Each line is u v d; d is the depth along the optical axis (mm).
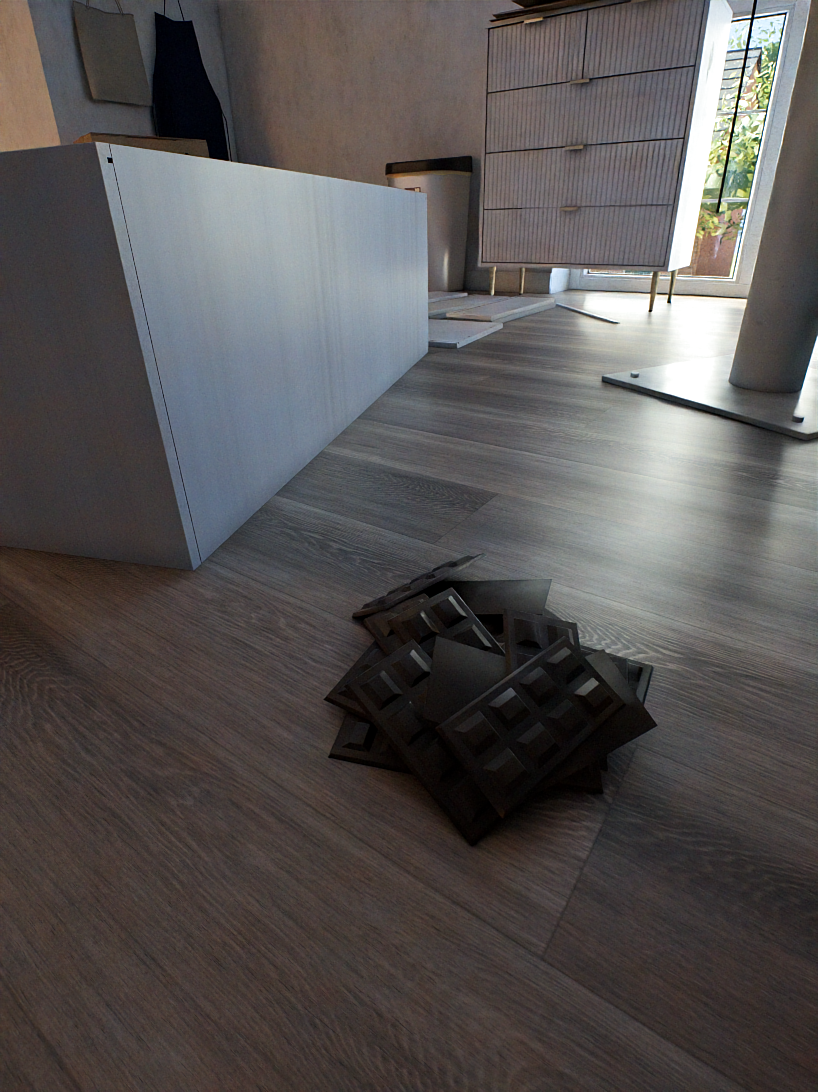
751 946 289
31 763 404
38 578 623
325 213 868
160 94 3066
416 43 2701
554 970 284
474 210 2882
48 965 289
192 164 554
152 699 458
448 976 283
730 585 578
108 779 391
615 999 272
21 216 482
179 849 346
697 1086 241
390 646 465
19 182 468
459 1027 264
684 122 1904
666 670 473
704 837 343
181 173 540
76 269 493
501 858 337
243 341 681
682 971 281
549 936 298
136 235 493
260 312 712
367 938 300
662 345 1654
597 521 707
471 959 290
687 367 1356
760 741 405
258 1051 257
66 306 513
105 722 438
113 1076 249
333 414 984
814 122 947
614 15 1885
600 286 2904
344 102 3032
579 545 656
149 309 519
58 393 561
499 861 335
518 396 1208
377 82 2887
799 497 752
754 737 409
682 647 497
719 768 387
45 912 313
